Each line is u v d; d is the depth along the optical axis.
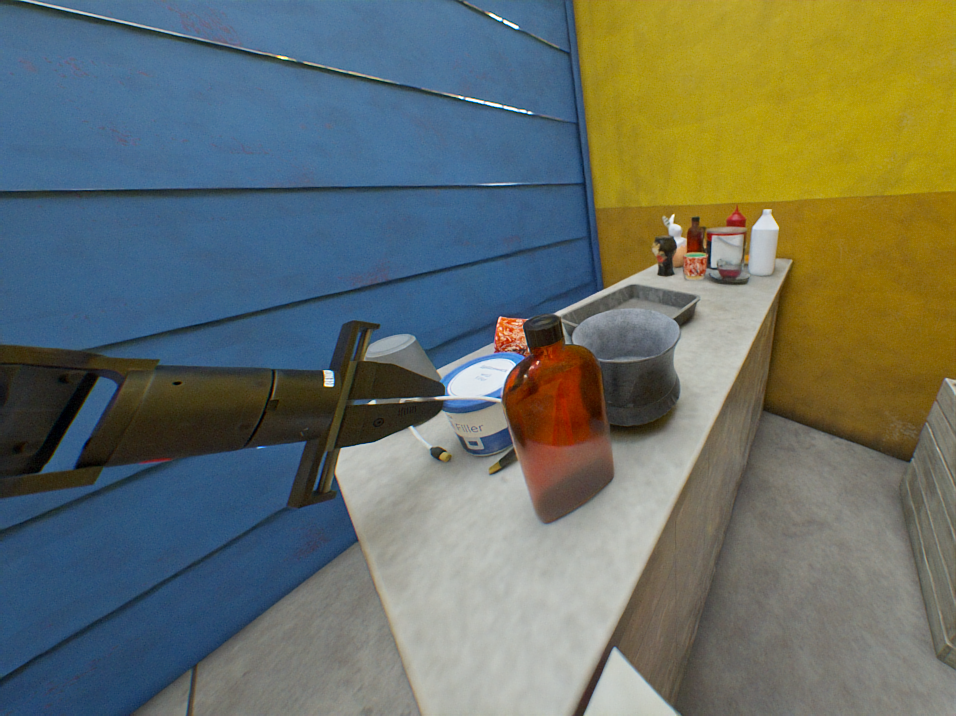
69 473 0.137
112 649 0.651
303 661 0.747
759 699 0.640
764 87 1.011
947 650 0.652
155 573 0.677
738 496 1.064
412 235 0.983
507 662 0.189
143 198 0.586
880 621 0.739
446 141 1.015
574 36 1.367
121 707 0.673
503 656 0.192
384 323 0.963
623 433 0.365
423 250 1.017
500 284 1.299
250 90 0.666
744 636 0.732
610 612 0.208
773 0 0.921
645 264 1.601
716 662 0.695
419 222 0.994
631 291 0.817
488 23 1.061
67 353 0.141
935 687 0.638
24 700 0.579
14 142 0.483
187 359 0.663
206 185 0.638
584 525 0.265
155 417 0.154
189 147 0.615
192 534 0.712
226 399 0.175
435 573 0.239
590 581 0.226
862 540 0.907
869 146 0.903
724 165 1.178
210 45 0.616
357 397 0.238
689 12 1.069
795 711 0.622
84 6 0.507
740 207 1.196
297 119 0.730
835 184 0.985
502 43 1.114
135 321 0.600
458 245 1.113
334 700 0.683
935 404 0.882
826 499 1.031
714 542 0.759
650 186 1.415
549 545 0.252
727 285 0.890
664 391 0.345
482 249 1.195
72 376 0.137
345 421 0.228
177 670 0.731
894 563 0.847
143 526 0.654
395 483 0.321
